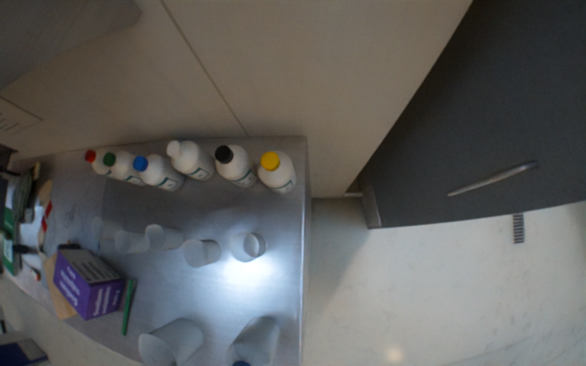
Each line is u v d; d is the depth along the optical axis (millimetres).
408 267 1266
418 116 520
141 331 421
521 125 223
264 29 213
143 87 295
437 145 466
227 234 462
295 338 414
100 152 404
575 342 914
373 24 199
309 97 350
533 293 1136
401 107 360
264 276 442
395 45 225
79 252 409
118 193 494
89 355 1172
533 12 132
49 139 426
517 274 1187
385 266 1276
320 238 1329
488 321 1140
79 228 478
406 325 1192
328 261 1300
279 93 340
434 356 1127
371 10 181
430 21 179
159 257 458
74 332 1217
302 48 243
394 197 805
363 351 1175
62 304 428
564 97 139
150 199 485
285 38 227
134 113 371
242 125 451
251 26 207
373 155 959
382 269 1274
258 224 463
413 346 1158
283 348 410
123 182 499
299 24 206
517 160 245
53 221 488
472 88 306
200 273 448
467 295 1198
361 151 584
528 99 198
